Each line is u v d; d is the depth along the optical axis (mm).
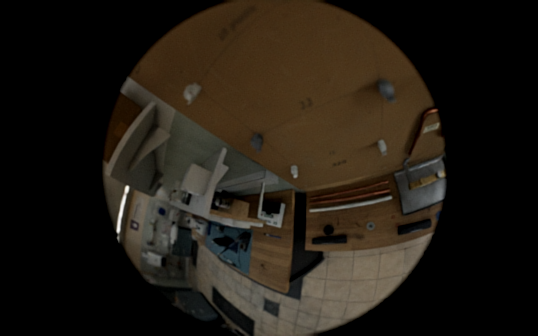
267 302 1025
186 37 83
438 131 130
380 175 476
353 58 113
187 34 78
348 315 422
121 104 117
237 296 1310
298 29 93
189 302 1116
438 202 180
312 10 60
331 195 628
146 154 263
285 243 613
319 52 121
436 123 118
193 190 316
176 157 532
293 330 545
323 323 484
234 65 151
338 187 630
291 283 503
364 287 568
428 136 171
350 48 100
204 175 356
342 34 84
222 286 1609
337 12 52
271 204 748
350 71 136
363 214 473
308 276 1010
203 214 298
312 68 149
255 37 108
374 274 592
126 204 1722
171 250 2407
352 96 178
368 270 662
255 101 220
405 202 336
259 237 745
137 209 2176
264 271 586
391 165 363
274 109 236
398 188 374
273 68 157
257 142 318
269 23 87
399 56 67
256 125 281
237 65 151
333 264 936
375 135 251
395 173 418
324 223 588
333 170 449
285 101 216
